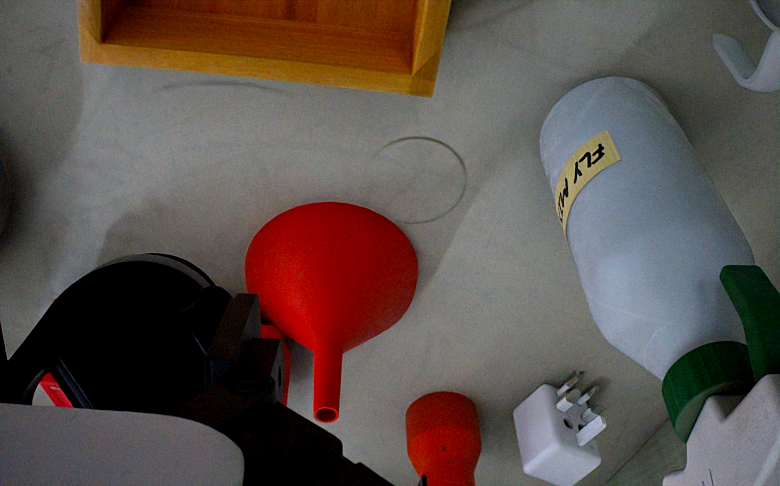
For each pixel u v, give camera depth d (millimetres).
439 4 322
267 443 160
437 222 454
